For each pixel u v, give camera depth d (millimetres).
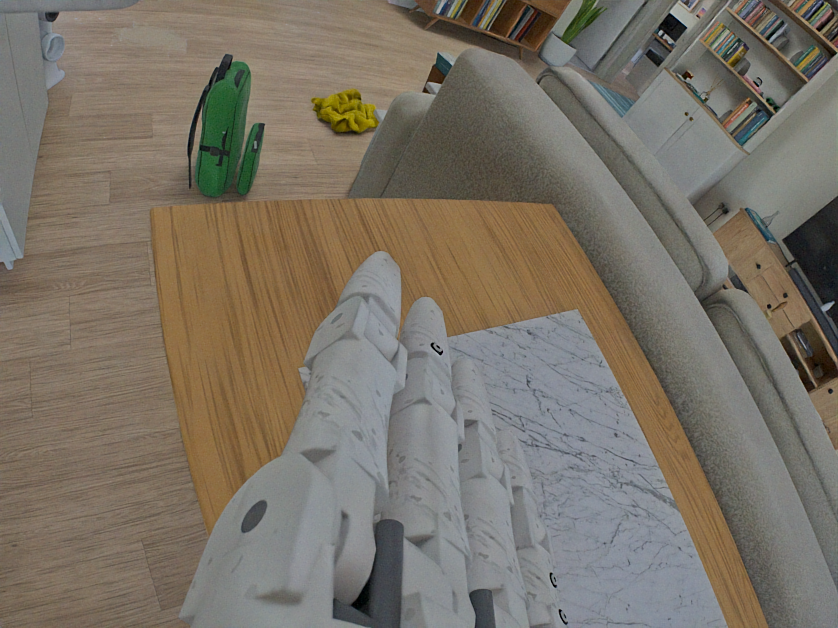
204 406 268
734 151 2543
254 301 324
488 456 92
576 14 3396
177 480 860
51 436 770
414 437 74
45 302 901
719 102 2767
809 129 2260
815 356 2425
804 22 1933
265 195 1394
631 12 3958
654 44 6156
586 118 752
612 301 539
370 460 51
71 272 971
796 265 2529
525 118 668
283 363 309
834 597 391
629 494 381
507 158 702
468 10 2913
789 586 380
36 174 1047
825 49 1992
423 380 85
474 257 460
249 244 349
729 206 2906
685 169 2903
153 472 844
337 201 418
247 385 289
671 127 2917
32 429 755
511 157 695
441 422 79
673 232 650
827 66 1896
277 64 1850
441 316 122
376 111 1489
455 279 430
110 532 737
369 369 66
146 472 837
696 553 378
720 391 485
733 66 2524
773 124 2372
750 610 368
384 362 72
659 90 2931
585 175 620
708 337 541
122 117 1302
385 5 2887
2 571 588
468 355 385
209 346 290
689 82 2933
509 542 74
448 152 826
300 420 56
